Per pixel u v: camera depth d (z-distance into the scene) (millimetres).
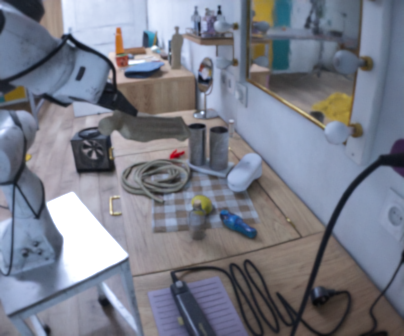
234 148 1140
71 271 754
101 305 1344
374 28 458
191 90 1758
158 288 598
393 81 477
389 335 442
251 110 1121
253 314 533
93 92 391
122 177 942
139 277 623
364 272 614
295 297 563
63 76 387
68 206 1008
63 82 393
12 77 324
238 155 1092
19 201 699
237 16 1016
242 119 1215
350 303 525
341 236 698
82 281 733
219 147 940
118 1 3141
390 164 209
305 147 817
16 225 736
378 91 499
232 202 853
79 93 391
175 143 1183
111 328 1254
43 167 2570
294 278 608
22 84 359
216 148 943
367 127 535
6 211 1997
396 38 442
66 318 1277
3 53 298
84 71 394
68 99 413
